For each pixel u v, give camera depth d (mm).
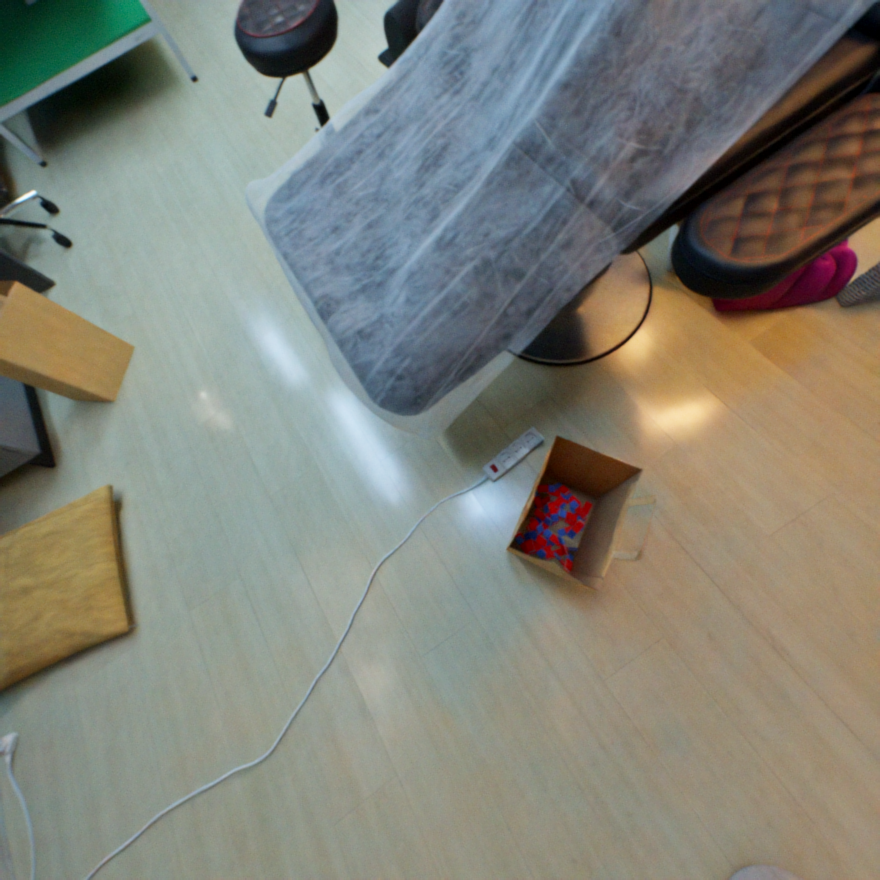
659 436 1057
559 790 857
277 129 1776
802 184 559
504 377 1193
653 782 836
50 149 2003
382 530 1108
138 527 1248
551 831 839
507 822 856
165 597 1156
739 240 549
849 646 854
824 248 544
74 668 1136
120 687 1095
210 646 1087
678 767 836
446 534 1073
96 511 1206
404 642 1004
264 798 950
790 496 959
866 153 555
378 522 1117
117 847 976
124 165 1874
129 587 1187
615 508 780
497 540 1045
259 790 957
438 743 921
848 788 790
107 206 1800
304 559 1120
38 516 1325
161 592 1164
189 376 1411
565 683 915
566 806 847
